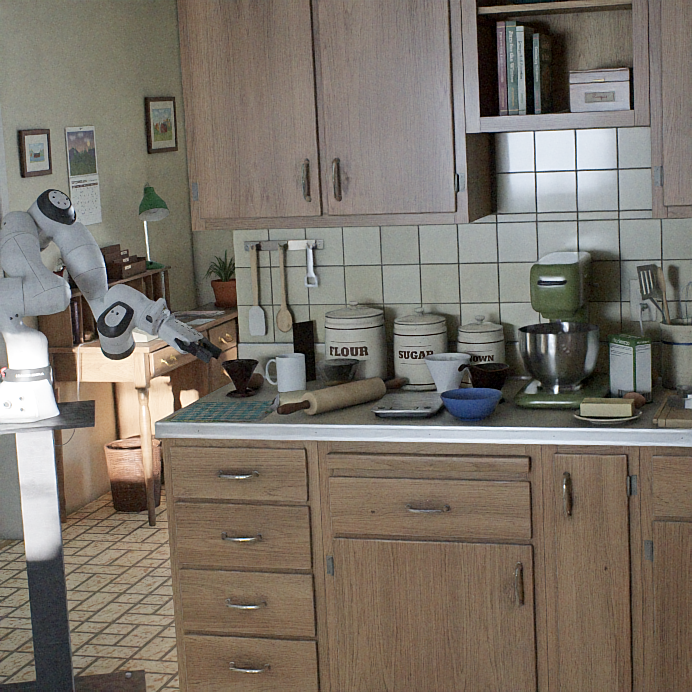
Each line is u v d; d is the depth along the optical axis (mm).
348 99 3914
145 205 6920
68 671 4321
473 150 3951
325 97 3930
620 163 4051
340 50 3899
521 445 3644
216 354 4334
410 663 3802
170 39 7635
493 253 4189
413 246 4251
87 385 6749
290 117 3966
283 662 3903
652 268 4072
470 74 3829
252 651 3923
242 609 3912
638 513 3590
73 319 6335
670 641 3602
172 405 6926
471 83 3832
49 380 4215
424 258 4248
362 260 4300
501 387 3920
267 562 3869
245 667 3936
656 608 3599
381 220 3958
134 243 7223
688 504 3536
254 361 4202
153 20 7437
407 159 3895
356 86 3902
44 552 4260
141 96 7301
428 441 3673
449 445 3696
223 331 6999
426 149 3877
